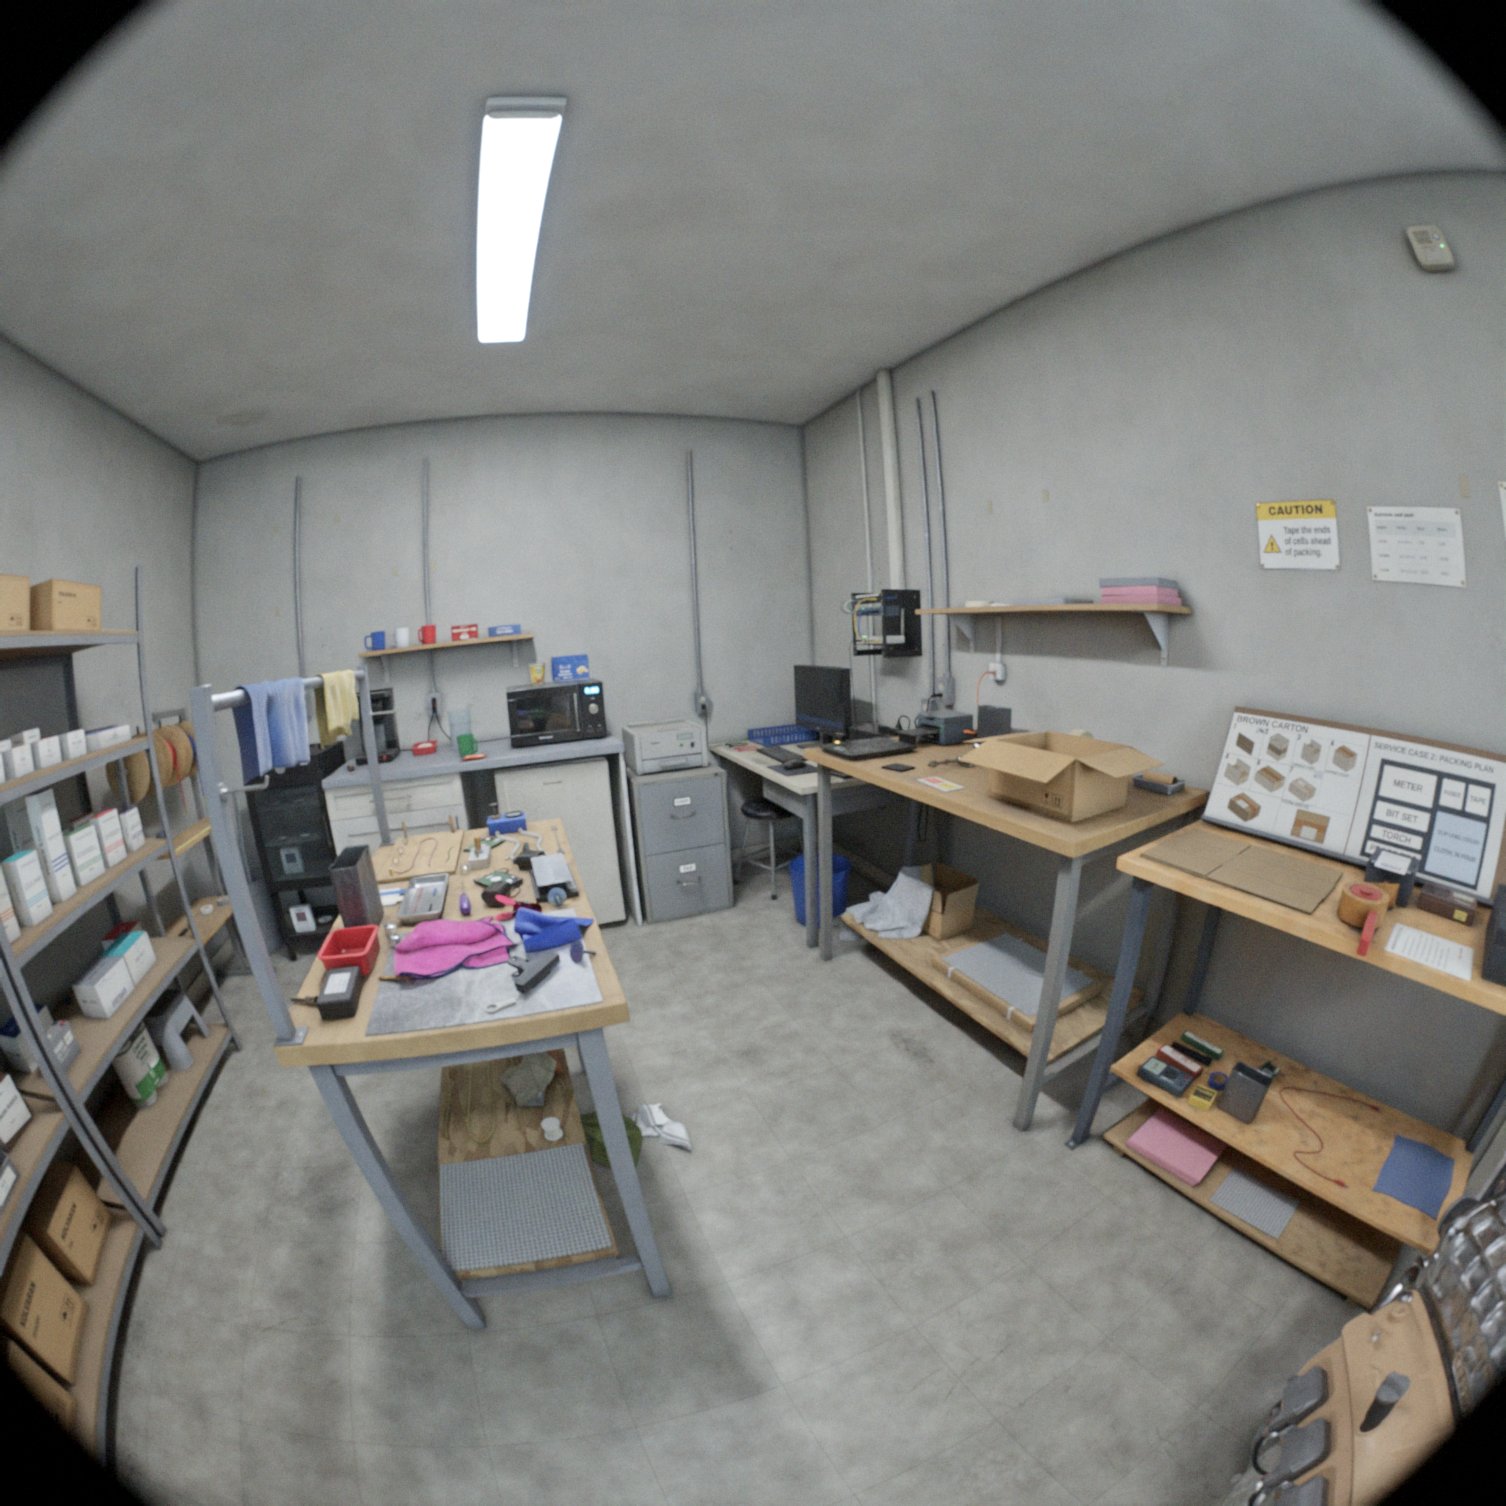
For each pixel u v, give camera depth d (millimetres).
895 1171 1331
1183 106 537
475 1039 717
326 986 718
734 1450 582
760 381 2662
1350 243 569
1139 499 1522
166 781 1596
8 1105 345
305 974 2201
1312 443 947
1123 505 1583
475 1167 1137
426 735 2840
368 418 2314
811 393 2840
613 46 595
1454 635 690
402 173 828
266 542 2305
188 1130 1085
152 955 1251
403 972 793
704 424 3145
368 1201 1098
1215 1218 890
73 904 811
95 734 1073
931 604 2554
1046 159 916
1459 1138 509
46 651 922
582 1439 576
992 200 1152
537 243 1321
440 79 557
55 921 714
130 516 1466
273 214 749
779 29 583
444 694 2849
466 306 1592
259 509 2250
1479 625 616
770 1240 1137
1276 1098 994
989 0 420
